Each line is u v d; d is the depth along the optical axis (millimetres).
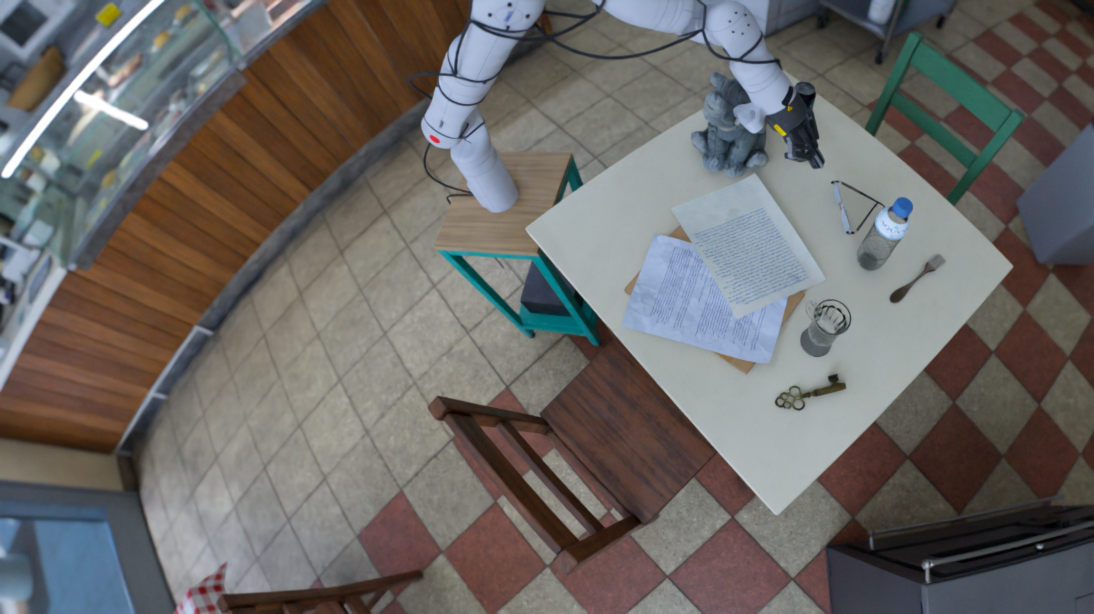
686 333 863
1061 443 1572
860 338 873
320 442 1556
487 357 1644
